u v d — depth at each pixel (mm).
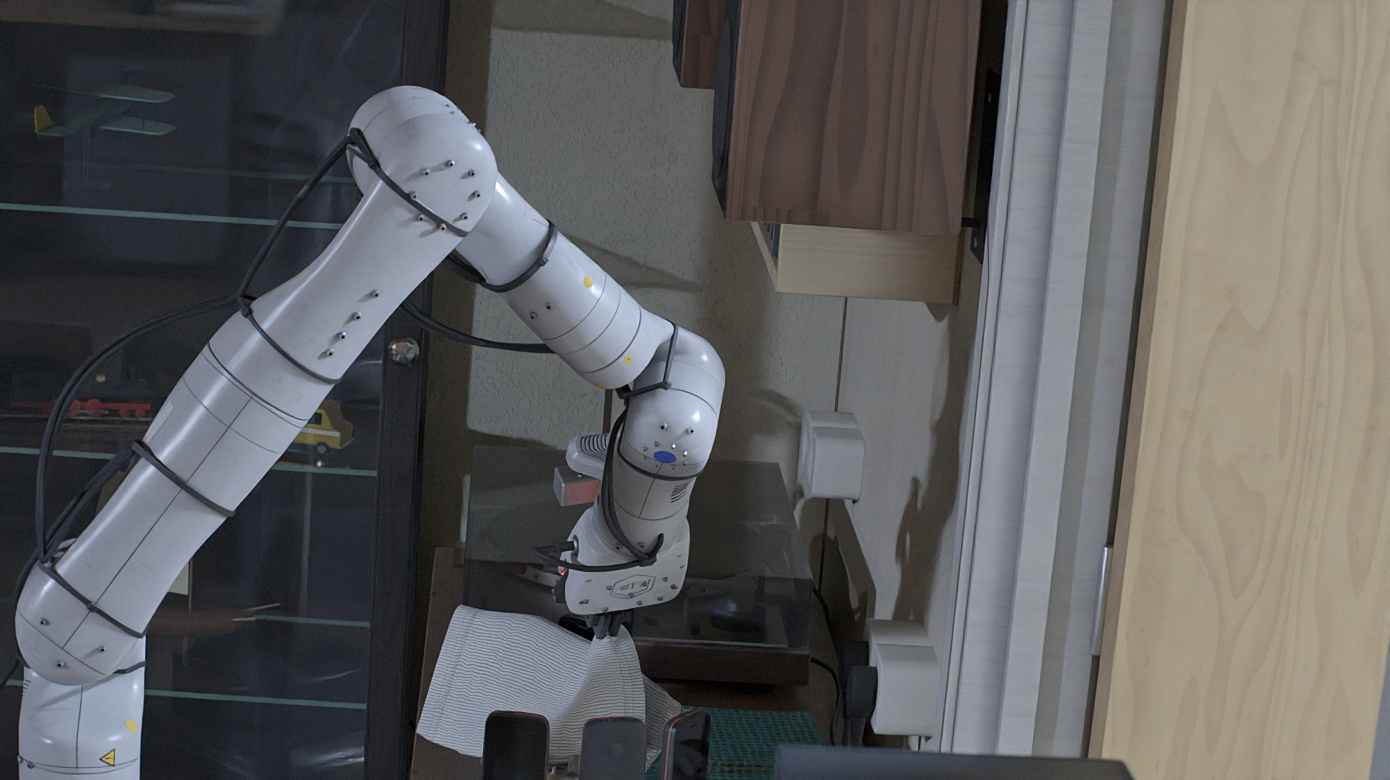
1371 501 2259
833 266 2432
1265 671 2284
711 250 3572
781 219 2244
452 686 2582
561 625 2623
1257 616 2272
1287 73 2172
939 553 2465
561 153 3534
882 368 2903
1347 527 2262
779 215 2243
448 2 3430
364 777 3295
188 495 2055
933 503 2516
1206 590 2263
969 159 2418
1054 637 2309
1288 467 2246
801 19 2209
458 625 2593
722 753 2634
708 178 3551
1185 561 2255
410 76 3111
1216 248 2199
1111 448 2276
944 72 2225
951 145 2238
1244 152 2183
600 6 3495
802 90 2222
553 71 3510
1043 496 2269
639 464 2259
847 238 2427
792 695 2829
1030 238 2233
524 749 2358
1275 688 2288
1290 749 2302
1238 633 2274
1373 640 2287
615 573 2408
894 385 2809
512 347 2240
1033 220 2230
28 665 2106
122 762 2124
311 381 2052
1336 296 2217
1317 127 2184
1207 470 2240
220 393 2043
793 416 3626
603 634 2522
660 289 3579
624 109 3526
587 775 2363
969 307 2389
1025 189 2224
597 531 2387
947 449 2458
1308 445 2243
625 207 3553
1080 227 2221
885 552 2797
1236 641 2275
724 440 3628
